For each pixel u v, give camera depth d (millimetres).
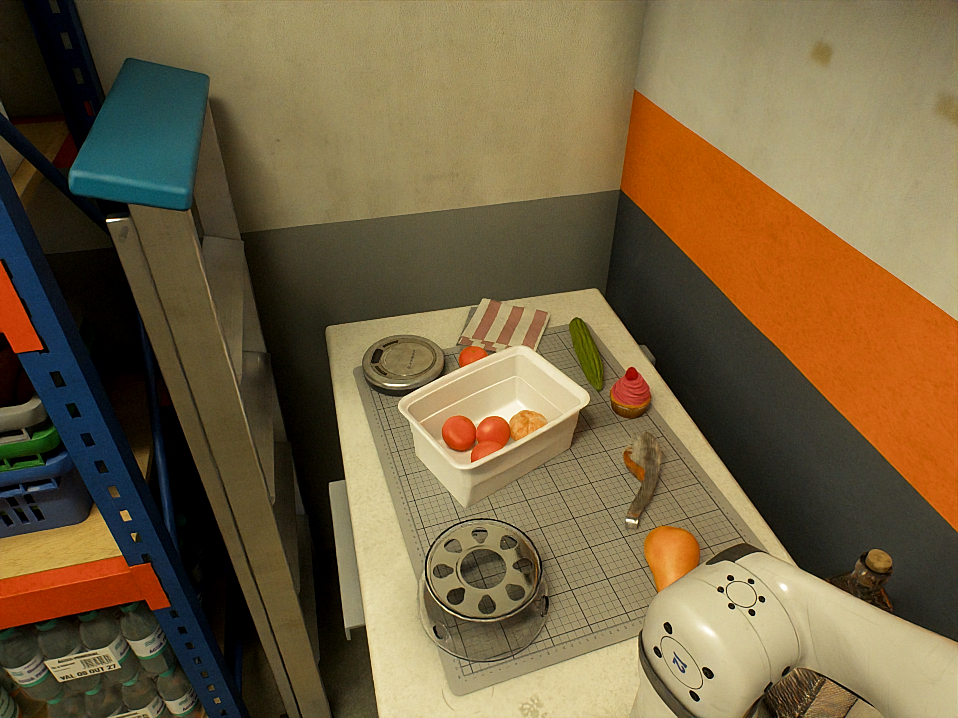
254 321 1319
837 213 843
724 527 933
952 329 711
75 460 875
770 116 936
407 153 1265
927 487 773
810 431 955
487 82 1223
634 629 816
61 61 1034
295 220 1289
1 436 935
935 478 761
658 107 1223
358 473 1010
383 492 982
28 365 778
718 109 1049
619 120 1332
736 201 1040
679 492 980
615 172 1400
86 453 873
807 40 847
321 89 1159
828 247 867
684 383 1286
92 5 1008
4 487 993
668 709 527
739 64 983
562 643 801
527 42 1198
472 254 1433
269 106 1155
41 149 963
